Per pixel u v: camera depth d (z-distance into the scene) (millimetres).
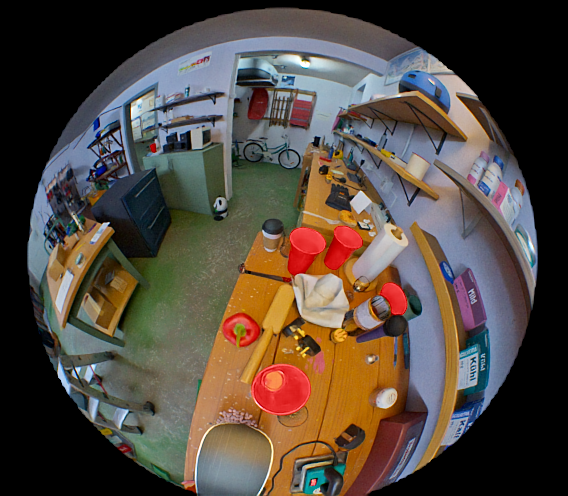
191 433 150
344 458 123
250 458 86
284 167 3185
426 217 430
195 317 1104
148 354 793
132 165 1635
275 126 2641
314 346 310
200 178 1438
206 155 1264
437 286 241
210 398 235
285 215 2068
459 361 111
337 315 386
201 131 1047
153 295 1119
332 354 347
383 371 314
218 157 1493
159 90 667
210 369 283
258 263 494
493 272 119
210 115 1049
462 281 210
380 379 298
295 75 1560
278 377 297
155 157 1199
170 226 1669
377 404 222
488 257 142
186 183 1502
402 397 246
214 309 1181
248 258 500
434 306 325
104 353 514
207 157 1296
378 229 640
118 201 734
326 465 104
